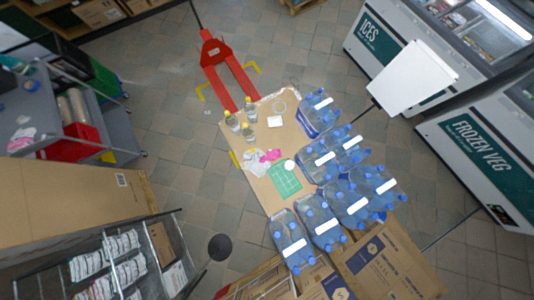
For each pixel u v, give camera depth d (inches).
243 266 64.25
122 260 45.98
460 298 60.53
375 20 67.17
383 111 80.91
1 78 45.05
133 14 94.09
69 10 86.51
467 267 63.08
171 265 57.86
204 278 63.38
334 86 85.05
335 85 85.20
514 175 53.40
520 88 45.26
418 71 24.84
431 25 53.01
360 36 76.41
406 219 67.86
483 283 61.65
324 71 87.57
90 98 62.42
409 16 56.67
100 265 42.23
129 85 87.02
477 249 64.62
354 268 53.39
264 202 41.24
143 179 72.92
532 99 55.32
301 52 91.09
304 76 86.92
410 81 26.55
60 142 56.07
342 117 80.39
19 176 35.68
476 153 59.48
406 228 66.96
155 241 54.99
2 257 31.28
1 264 33.75
